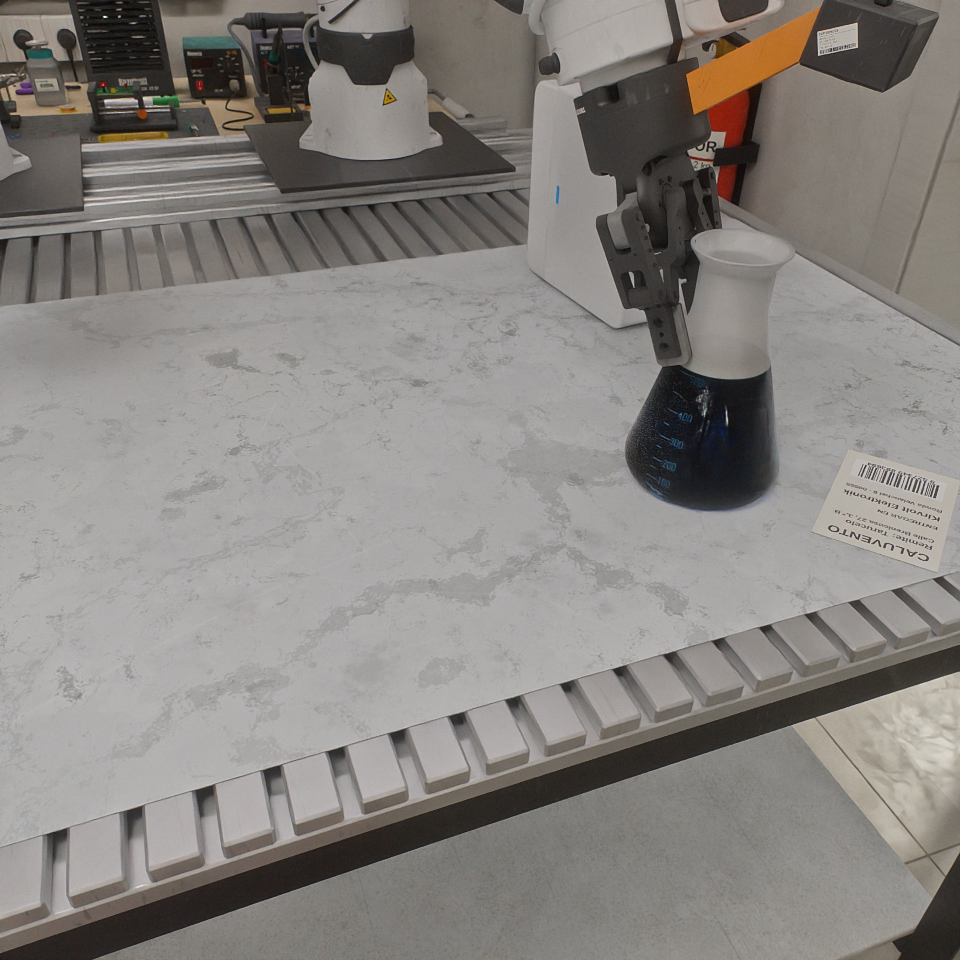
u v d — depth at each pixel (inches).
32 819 15.70
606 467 24.88
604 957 37.34
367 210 42.05
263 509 23.03
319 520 22.69
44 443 25.34
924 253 49.68
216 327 31.59
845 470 24.91
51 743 17.00
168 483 23.88
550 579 21.02
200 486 23.80
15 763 16.63
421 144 45.06
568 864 40.65
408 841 18.04
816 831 42.31
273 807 16.50
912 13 17.23
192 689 18.11
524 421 26.81
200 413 26.83
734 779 44.53
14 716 17.51
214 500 23.30
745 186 62.37
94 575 20.86
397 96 43.02
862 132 51.28
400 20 41.54
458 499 23.53
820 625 20.34
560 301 33.97
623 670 19.11
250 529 22.35
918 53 18.31
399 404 27.49
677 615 20.11
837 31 17.09
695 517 23.08
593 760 18.84
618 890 39.71
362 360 29.79
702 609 20.29
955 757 57.10
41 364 29.11
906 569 21.57
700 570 21.38
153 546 21.75
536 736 17.67
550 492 23.87
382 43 41.25
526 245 38.69
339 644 19.19
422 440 25.84
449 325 32.10
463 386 28.48
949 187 47.61
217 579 20.81
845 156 52.85
